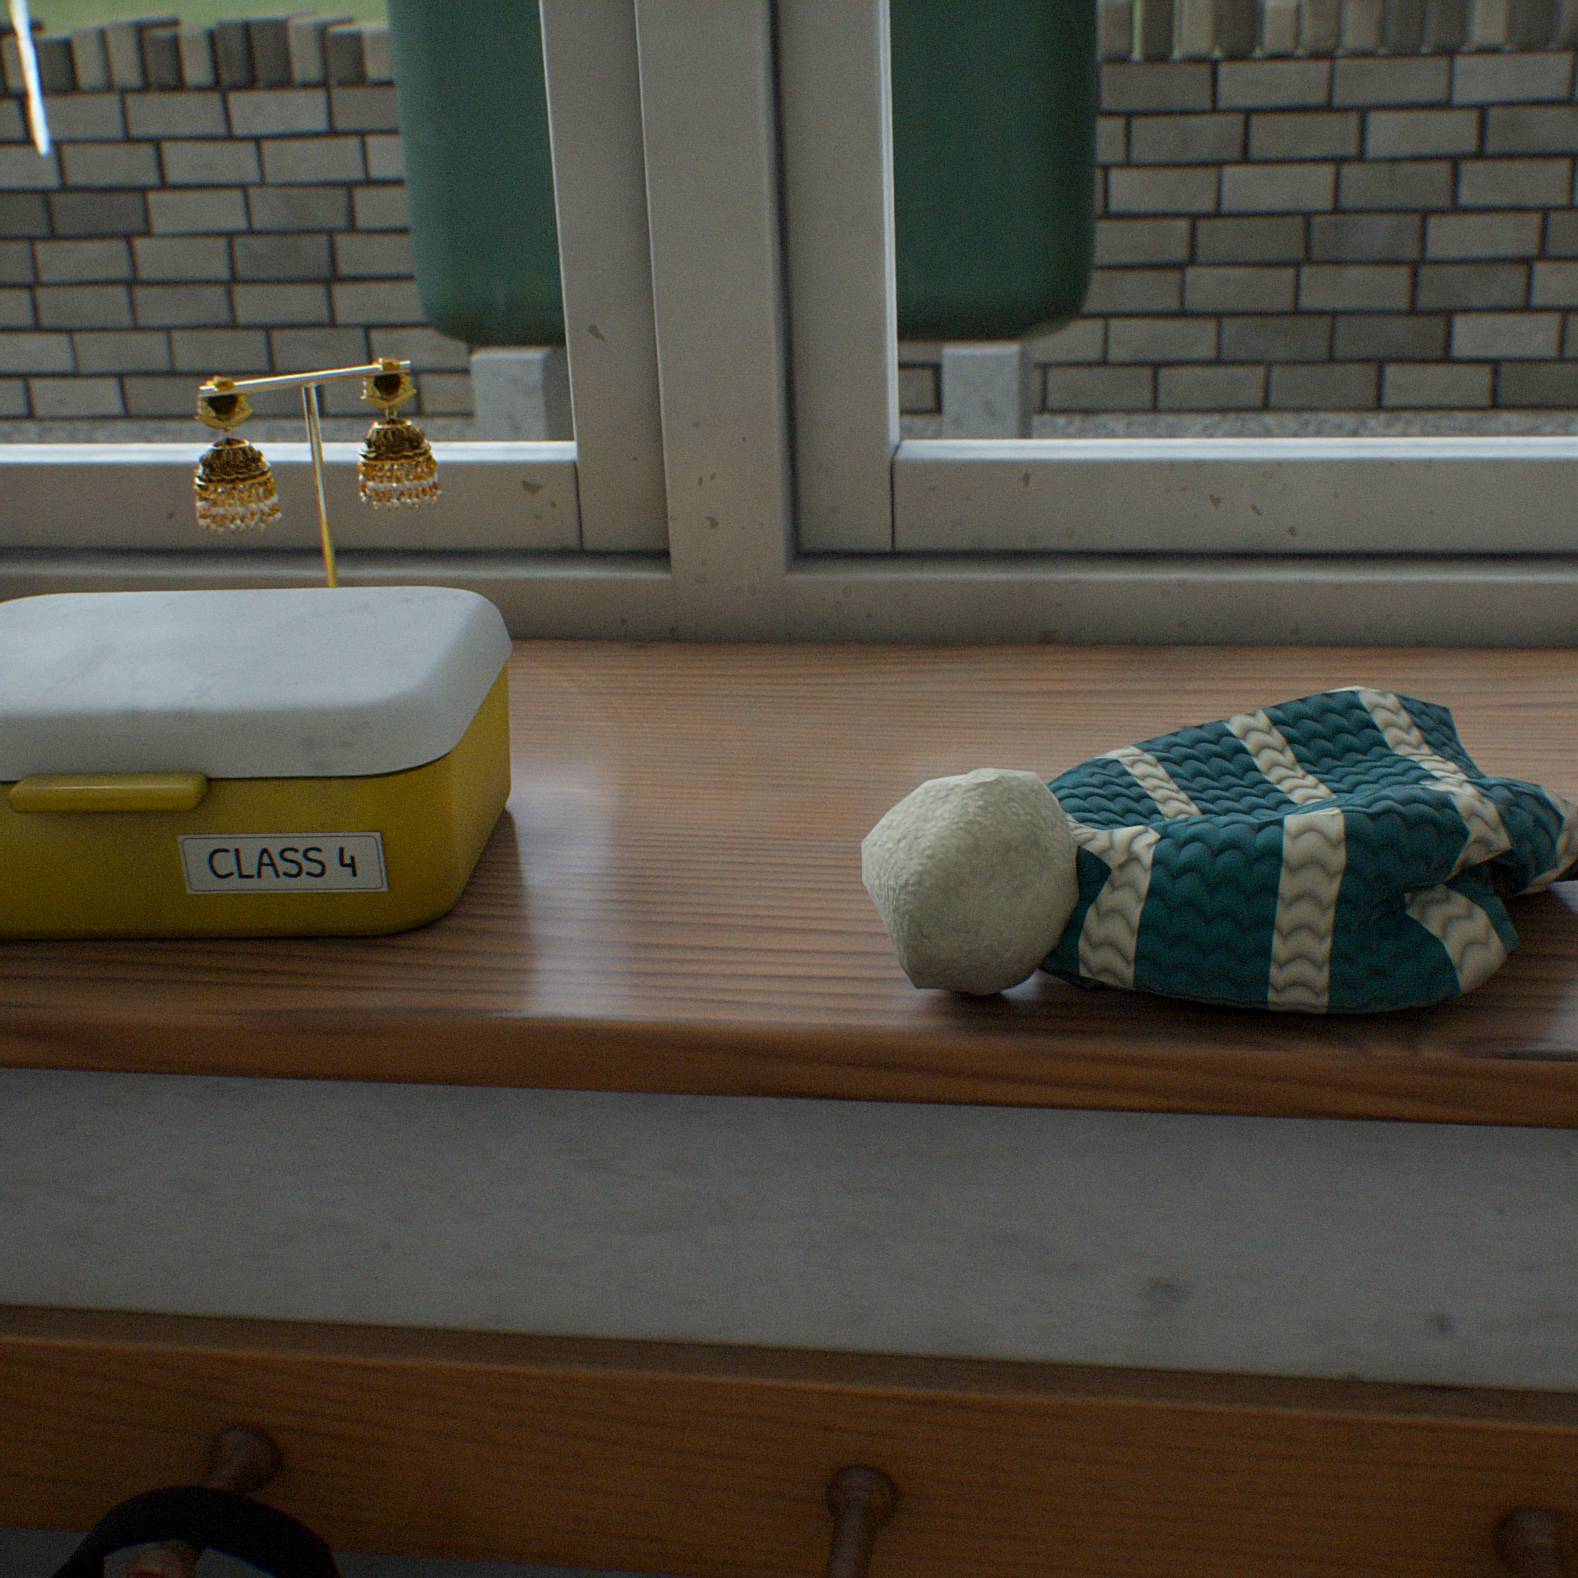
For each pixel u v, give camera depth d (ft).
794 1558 2.211
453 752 2.135
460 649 2.225
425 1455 2.227
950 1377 2.126
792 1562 2.213
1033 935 1.876
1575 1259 2.025
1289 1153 2.025
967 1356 2.162
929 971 1.907
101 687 2.131
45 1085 2.194
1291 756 2.248
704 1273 2.169
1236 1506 2.109
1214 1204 2.056
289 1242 2.226
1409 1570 2.109
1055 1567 2.168
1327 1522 2.101
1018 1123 2.053
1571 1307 2.045
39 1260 2.281
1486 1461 2.049
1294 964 1.840
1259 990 1.860
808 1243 2.138
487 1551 2.264
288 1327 2.243
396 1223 2.198
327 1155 2.178
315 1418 2.229
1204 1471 2.099
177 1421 2.257
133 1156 2.213
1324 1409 2.061
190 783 2.030
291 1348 2.210
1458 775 2.223
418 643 2.228
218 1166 2.202
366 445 2.735
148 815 2.092
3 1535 2.437
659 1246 2.164
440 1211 2.185
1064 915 1.895
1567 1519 2.061
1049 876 1.884
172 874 2.119
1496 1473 2.053
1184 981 1.871
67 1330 2.252
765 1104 2.084
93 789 2.027
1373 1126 2.002
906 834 1.907
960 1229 2.107
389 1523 2.269
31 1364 2.255
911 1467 2.146
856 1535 2.066
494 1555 2.265
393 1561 2.371
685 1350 2.182
